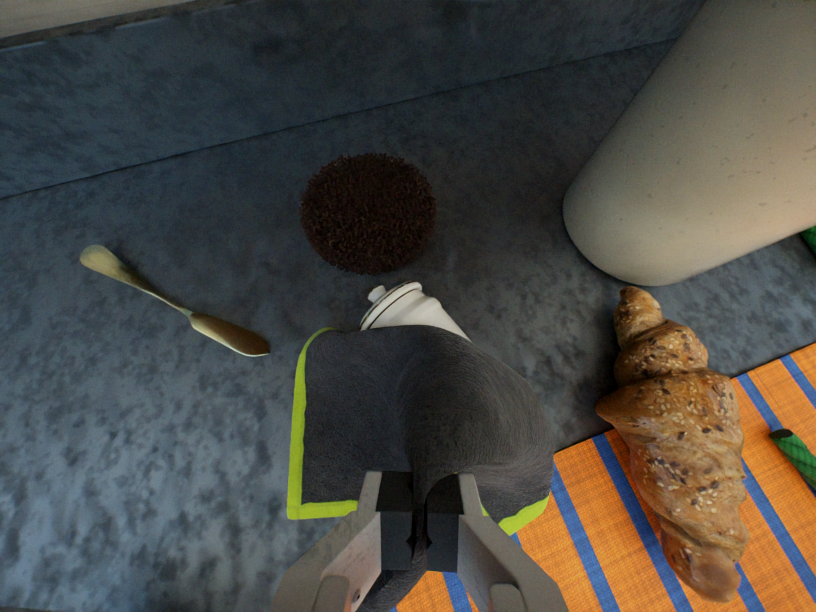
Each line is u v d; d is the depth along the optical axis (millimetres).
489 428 101
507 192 247
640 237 180
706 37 122
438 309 170
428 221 218
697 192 143
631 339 187
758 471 180
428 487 82
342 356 170
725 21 114
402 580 84
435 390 114
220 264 221
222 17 184
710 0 124
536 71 295
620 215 182
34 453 179
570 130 270
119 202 238
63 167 231
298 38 207
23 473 175
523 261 226
